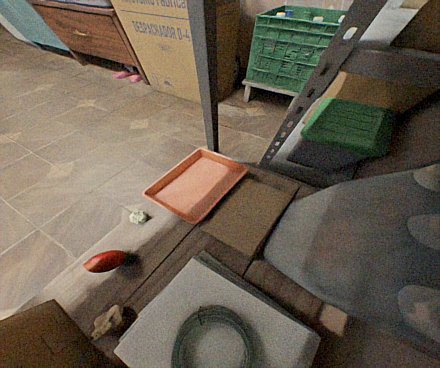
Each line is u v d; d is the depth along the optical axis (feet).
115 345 0.834
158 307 0.725
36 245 1.708
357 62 0.654
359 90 1.534
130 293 0.955
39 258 1.636
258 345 0.653
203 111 1.105
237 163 1.323
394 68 0.619
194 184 1.367
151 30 2.201
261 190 1.231
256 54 2.313
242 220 1.101
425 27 0.546
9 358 0.623
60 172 2.250
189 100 3.165
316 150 1.446
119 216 1.877
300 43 1.953
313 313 0.896
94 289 0.969
